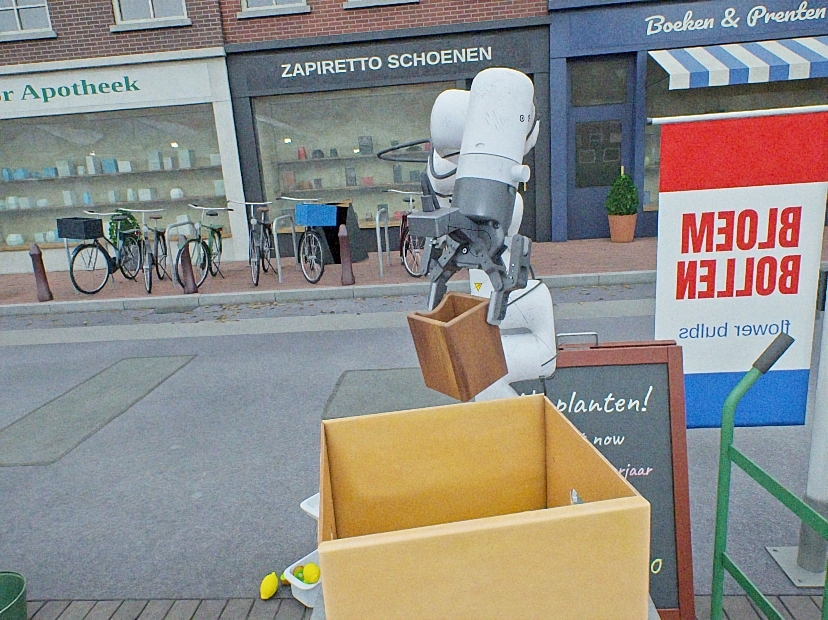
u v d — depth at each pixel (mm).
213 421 3897
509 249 660
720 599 1434
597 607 638
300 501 2875
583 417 1784
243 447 3492
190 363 5168
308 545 2533
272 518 2750
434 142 790
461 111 745
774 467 2883
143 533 2706
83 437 3790
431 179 1021
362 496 902
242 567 2421
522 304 1145
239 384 4558
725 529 1389
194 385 4607
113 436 3776
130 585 2363
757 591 1273
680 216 1927
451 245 705
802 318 1979
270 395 4285
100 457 3497
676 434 1754
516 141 675
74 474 3312
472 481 923
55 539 2710
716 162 1878
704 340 2021
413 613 608
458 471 916
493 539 602
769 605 1234
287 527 2672
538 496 947
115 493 3076
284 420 3833
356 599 595
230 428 3770
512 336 1182
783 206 1896
